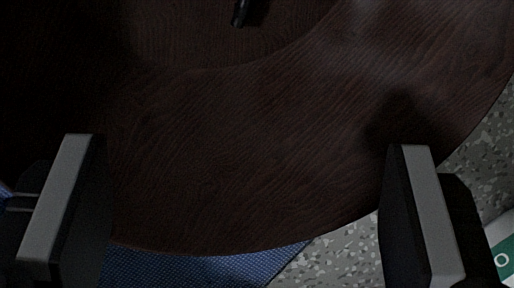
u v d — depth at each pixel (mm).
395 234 126
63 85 219
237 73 250
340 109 246
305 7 246
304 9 247
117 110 231
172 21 236
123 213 219
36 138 208
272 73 251
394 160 130
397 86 242
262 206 236
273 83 251
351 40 248
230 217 232
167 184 231
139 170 229
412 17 239
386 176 137
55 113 216
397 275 122
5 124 199
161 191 229
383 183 140
